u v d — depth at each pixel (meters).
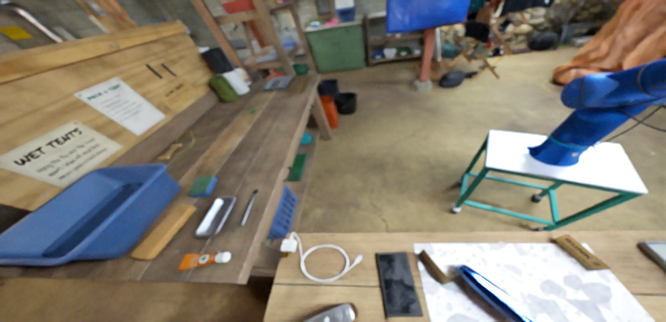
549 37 2.984
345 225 1.344
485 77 2.748
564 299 0.414
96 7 1.923
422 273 0.485
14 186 0.589
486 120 2.008
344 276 0.505
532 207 1.259
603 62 1.999
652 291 0.405
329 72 3.786
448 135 1.912
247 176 0.768
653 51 1.715
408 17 1.777
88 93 0.766
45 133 0.656
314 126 2.218
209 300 1.112
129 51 0.919
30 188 0.616
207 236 0.568
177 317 1.071
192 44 1.267
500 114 2.052
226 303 1.089
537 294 0.426
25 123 0.620
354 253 0.544
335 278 0.499
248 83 1.626
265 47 2.184
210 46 3.845
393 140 1.971
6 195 0.575
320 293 0.484
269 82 1.535
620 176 0.713
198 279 0.498
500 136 0.960
